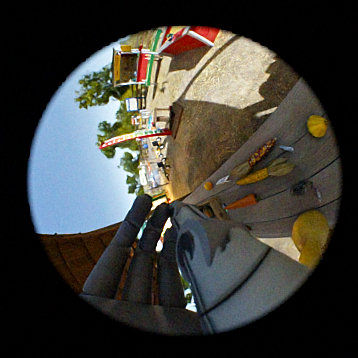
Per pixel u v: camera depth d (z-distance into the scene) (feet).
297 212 0.385
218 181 1.632
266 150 0.645
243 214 1.330
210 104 2.878
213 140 3.845
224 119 2.763
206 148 4.516
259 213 1.000
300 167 0.332
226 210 1.604
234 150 3.055
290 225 0.459
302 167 0.307
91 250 2.301
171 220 0.168
